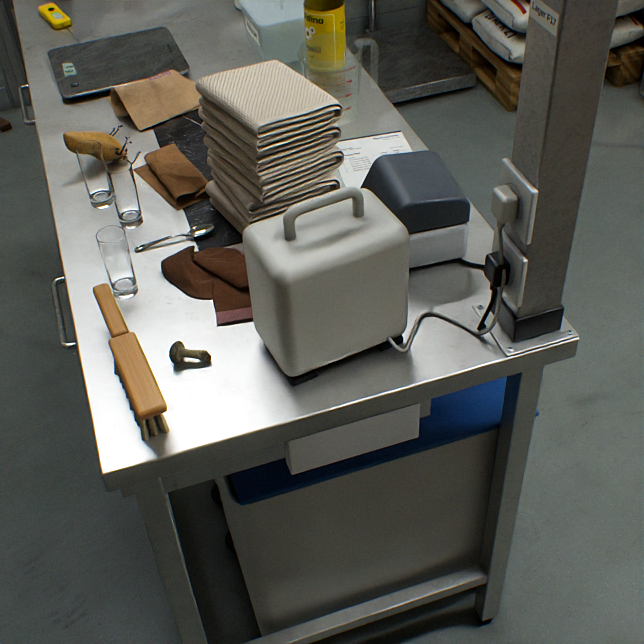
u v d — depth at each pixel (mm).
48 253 2908
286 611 1679
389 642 1875
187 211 1546
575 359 2450
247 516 1430
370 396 1214
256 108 1322
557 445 2235
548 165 1069
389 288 1189
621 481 2147
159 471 1167
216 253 1444
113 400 1230
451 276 1389
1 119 3528
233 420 1193
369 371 1248
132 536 2097
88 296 1394
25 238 2974
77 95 1840
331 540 1560
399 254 1157
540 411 2319
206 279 1401
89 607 1967
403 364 1255
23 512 2162
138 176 1636
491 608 1840
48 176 1650
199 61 1959
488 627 1889
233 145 1385
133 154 1692
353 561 1635
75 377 2488
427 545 1686
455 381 1247
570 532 2050
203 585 1994
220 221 1520
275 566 1558
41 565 2051
